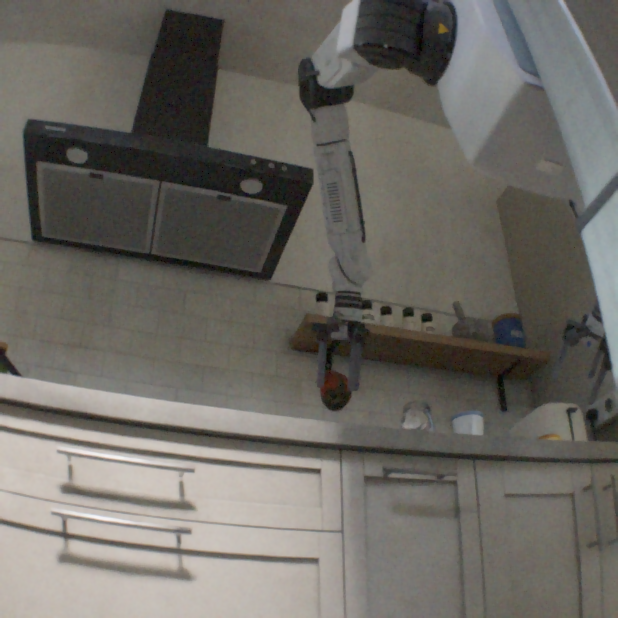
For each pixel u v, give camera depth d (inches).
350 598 39.63
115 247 70.62
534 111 30.21
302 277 80.11
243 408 68.97
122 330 68.37
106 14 82.36
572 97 24.81
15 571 33.26
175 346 69.68
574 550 47.14
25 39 83.55
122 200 63.63
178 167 60.21
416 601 41.20
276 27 87.10
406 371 78.28
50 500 36.25
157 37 79.10
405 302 83.72
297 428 43.44
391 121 100.61
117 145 57.13
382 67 36.41
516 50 29.80
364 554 41.44
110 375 65.50
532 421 64.47
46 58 83.81
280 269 79.58
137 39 87.21
